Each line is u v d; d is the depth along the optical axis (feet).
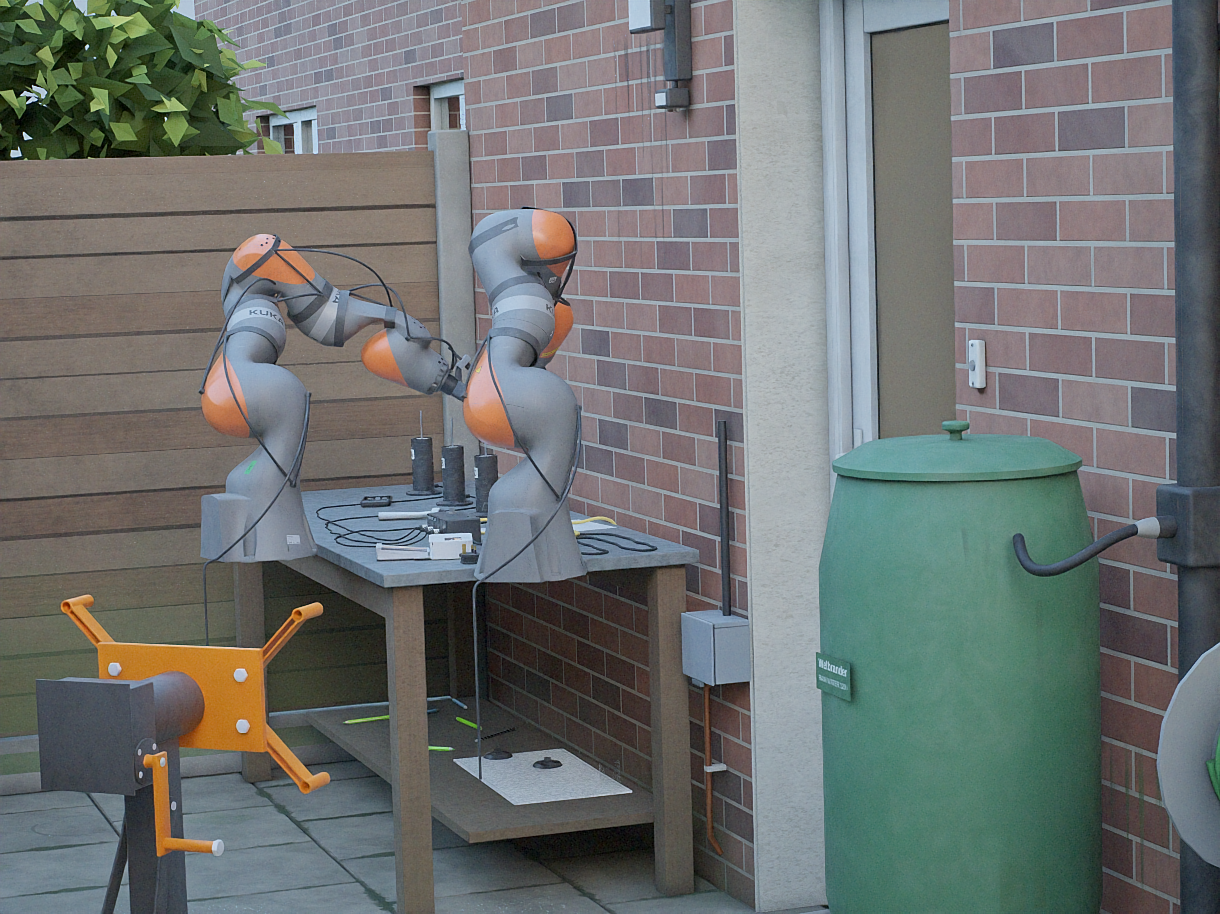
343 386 24.904
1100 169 14.182
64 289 23.958
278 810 23.204
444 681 25.474
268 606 24.831
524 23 23.264
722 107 19.109
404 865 19.218
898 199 18.339
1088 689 13.677
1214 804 11.744
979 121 15.438
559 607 23.334
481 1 24.411
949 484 13.372
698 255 19.723
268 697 24.902
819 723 19.466
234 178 24.398
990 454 13.464
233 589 24.706
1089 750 13.711
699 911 19.518
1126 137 13.912
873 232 18.720
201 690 14.003
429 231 25.063
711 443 19.707
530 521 18.154
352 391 24.937
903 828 13.526
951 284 17.666
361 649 25.169
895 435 18.612
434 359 21.065
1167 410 13.697
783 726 19.370
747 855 19.530
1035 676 13.406
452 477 23.073
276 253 20.634
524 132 23.450
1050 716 13.466
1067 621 13.498
